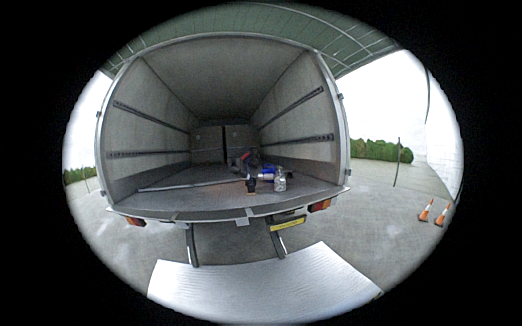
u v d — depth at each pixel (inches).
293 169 64.18
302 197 29.27
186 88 55.72
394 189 67.10
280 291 11.25
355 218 50.01
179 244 34.14
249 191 34.06
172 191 34.68
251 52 29.63
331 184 36.90
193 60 26.91
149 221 45.61
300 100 46.71
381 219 37.64
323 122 37.95
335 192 29.38
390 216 35.37
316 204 33.29
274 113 81.82
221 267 23.54
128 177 24.78
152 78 24.15
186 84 50.21
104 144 11.25
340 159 32.64
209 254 32.23
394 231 21.50
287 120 65.05
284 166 78.58
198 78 47.32
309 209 34.86
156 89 33.65
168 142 65.01
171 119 65.31
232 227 57.94
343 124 31.00
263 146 119.95
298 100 47.62
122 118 17.86
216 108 113.81
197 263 22.17
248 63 40.36
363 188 93.40
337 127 31.19
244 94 86.43
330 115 33.45
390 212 39.10
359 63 39.90
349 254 23.62
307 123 47.71
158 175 49.93
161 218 16.26
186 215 19.83
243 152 29.37
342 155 32.55
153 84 28.32
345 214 58.00
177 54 16.77
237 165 25.36
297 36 27.23
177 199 28.03
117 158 18.95
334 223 51.66
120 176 20.06
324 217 60.73
